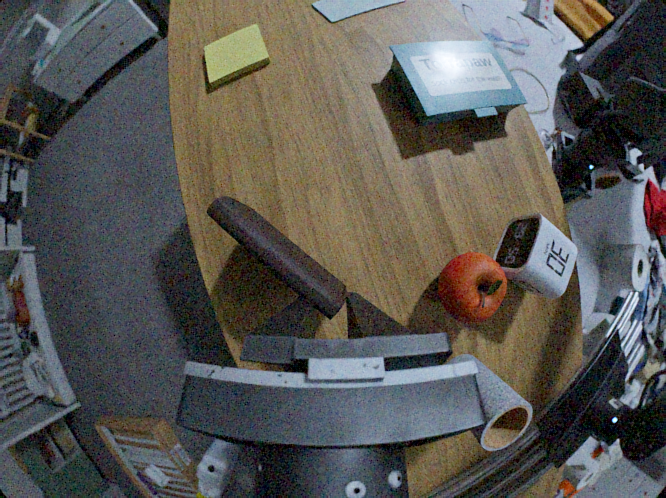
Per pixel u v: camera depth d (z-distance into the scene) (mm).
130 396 1027
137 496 1046
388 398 65
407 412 61
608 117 149
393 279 229
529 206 221
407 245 228
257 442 59
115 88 1055
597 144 182
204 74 241
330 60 233
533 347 219
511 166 222
